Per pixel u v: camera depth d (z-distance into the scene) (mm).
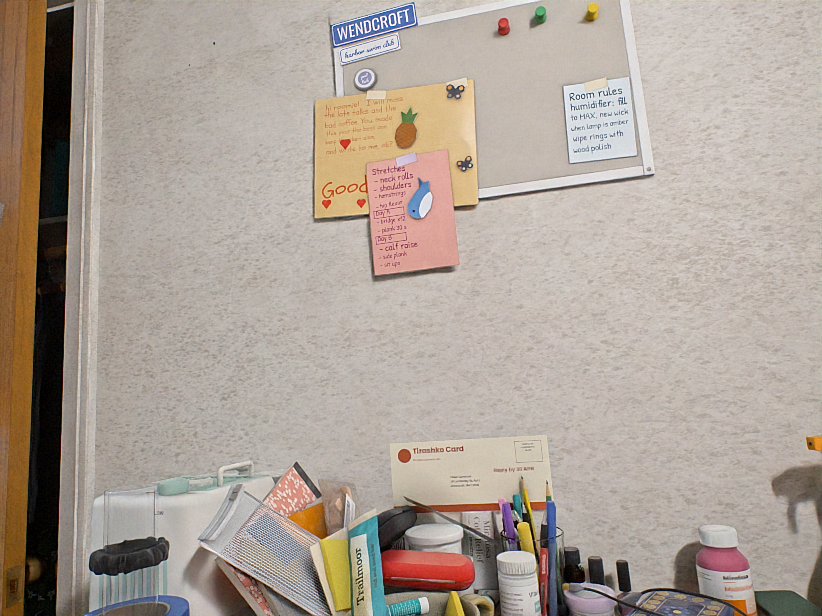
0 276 946
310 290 920
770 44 820
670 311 797
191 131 1013
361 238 914
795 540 725
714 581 673
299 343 910
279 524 663
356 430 870
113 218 1022
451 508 819
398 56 937
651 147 836
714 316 784
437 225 875
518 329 839
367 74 938
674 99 838
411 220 885
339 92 951
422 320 872
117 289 999
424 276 882
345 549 665
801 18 816
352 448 867
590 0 880
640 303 807
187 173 1002
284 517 674
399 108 921
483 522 799
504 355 838
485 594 696
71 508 941
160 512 628
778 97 807
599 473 787
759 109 811
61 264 1980
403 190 896
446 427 841
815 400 743
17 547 883
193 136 1011
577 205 847
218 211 978
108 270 1009
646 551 760
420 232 879
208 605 620
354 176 920
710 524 749
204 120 1011
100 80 1067
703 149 819
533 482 801
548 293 837
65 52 1770
